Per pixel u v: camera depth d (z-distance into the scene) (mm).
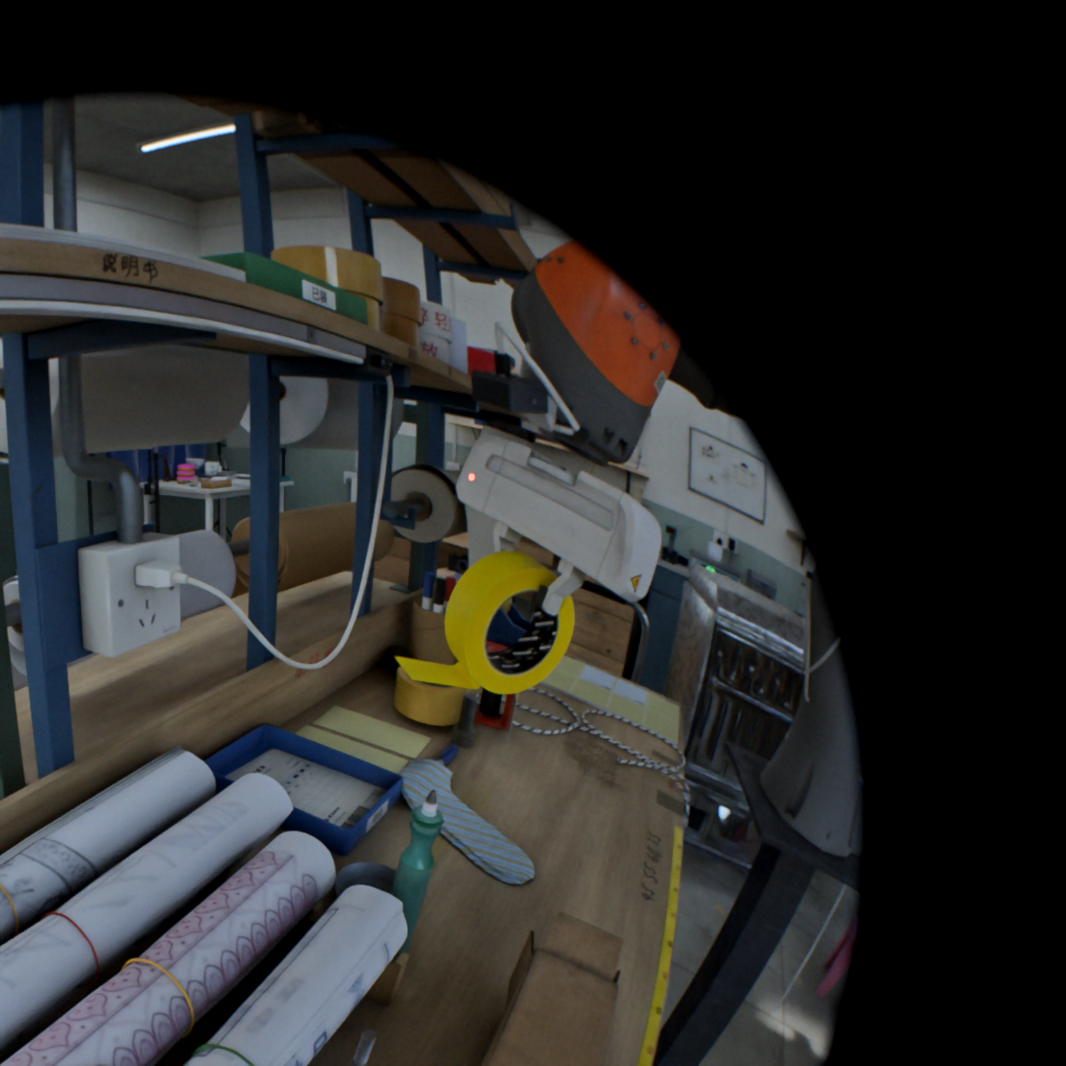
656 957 467
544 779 720
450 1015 453
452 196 430
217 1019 469
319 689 876
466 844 613
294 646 1065
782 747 625
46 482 452
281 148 381
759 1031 1130
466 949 507
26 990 406
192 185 2829
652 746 798
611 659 2630
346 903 451
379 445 668
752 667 1382
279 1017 370
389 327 498
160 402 668
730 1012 791
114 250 221
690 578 1741
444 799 677
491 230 506
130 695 915
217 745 735
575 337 278
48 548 477
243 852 542
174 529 4589
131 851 563
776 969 1285
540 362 320
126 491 479
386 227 2572
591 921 517
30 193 303
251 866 486
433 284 778
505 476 422
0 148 276
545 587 413
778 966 1291
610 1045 402
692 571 1708
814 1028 1047
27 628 519
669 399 2034
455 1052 425
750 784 681
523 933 515
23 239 189
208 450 4485
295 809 629
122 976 405
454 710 802
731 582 1569
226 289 272
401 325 496
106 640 520
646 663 2558
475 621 443
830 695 486
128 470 476
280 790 578
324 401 876
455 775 729
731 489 2012
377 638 970
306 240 2979
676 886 540
